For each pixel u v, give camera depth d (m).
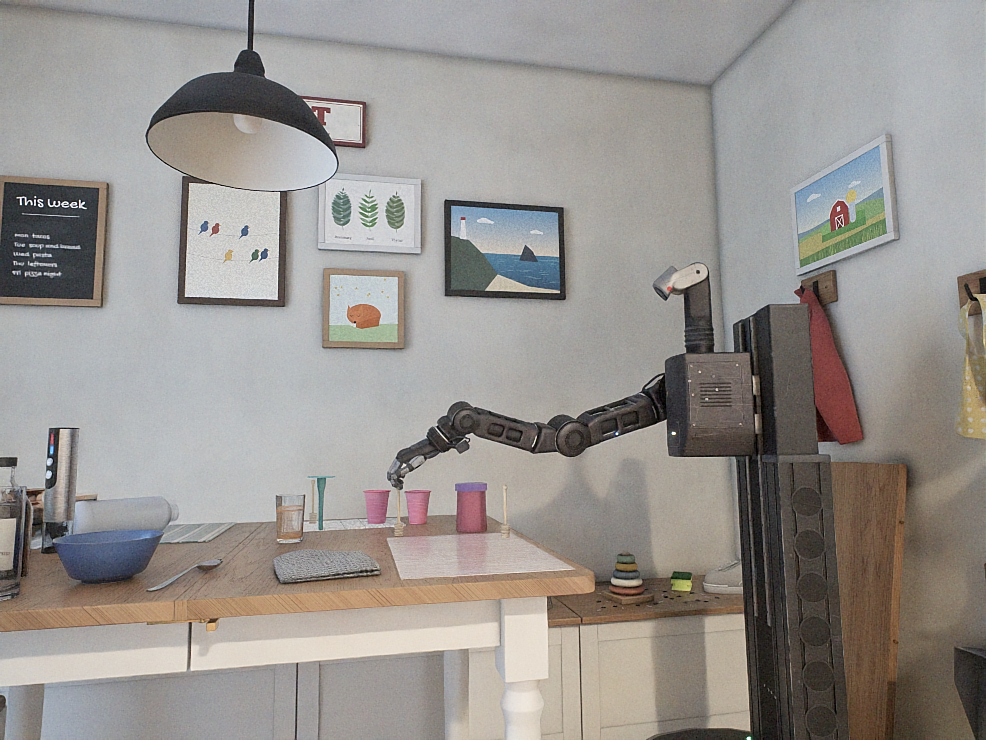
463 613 1.021
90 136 2.155
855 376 1.901
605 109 2.580
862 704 1.678
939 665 1.619
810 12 2.106
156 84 2.219
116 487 2.056
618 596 2.045
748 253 2.426
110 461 2.061
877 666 1.653
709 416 1.355
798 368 1.327
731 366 1.364
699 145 2.654
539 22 2.274
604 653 1.914
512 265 2.405
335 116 2.323
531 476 2.349
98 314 2.100
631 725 1.901
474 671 1.828
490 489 2.312
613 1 2.170
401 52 2.422
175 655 0.928
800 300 2.012
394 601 0.910
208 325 2.169
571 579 0.968
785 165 2.221
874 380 1.831
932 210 1.652
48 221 2.083
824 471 1.289
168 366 2.128
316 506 2.179
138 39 2.223
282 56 2.324
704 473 2.497
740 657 2.004
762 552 1.388
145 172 2.180
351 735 1.740
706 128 2.671
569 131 2.535
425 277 2.347
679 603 2.026
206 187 2.200
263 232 2.224
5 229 2.054
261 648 0.953
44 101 2.137
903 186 1.741
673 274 1.455
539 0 2.160
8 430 2.009
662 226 2.577
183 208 2.174
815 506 1.282
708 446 1.363
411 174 2.378
